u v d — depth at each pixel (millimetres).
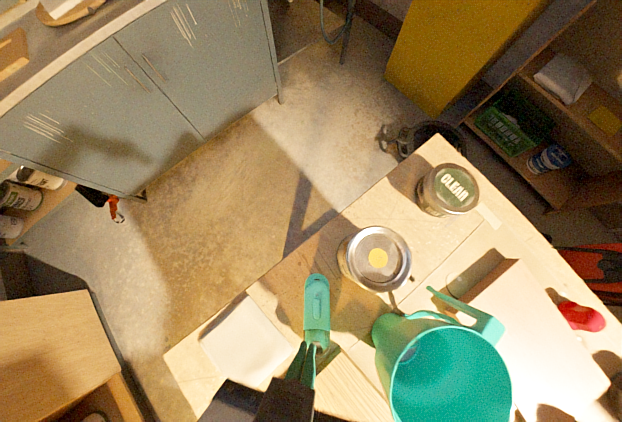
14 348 680
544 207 1153
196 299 1159
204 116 1111
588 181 1022
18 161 663
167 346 1103
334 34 1617
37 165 721
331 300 304
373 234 234
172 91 883
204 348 293
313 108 1435
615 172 905
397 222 327
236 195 1305
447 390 200
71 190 1271
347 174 1291
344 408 249
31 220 1239
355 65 1515
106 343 1018
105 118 779
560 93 759
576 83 769
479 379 180
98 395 957
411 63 1197
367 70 1496
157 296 1177
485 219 317
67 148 759
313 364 163
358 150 1329
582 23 734
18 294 1136
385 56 1523
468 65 947
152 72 767
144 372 1073
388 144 1326
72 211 1365
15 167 927
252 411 104
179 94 916
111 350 1017
